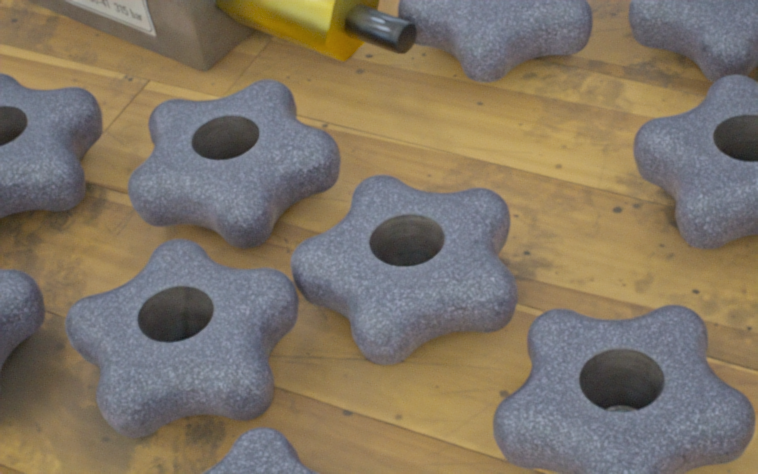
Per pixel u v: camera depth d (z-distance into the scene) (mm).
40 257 383
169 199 365
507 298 331
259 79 424
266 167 364
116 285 373
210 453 334
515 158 389
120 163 405
